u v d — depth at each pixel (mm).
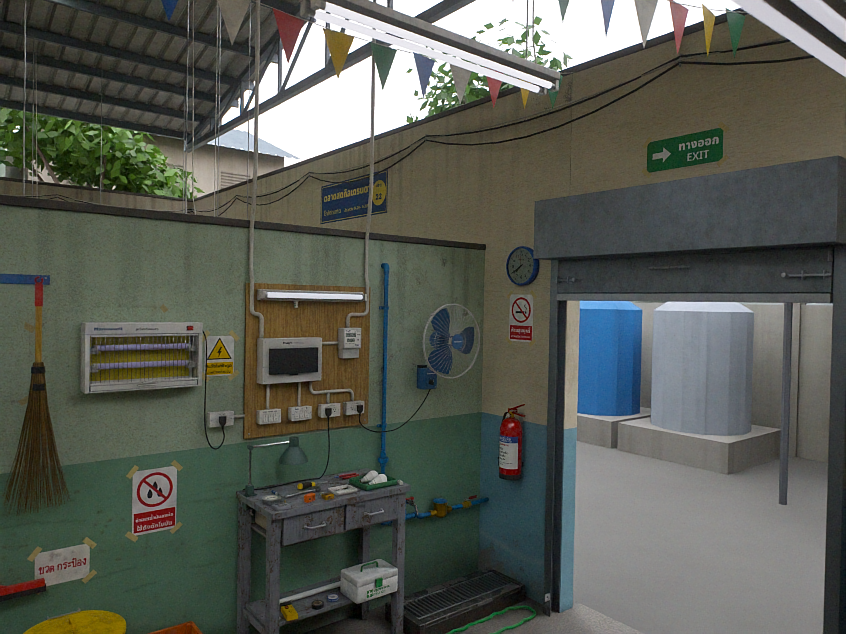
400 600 3358
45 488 2668
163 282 2948
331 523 3063
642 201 3052
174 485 3001
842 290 2521
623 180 3409
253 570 3264
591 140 3574
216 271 3104
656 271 3156
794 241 2519
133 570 2897
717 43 3009
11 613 2603
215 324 3107
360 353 3622
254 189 3164
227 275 3139
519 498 3990
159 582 2971
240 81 7636
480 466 4270
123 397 2852
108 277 2800
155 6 6381
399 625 3358
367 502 3192
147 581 2937
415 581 3941
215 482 3127
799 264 2641
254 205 3174
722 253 2916
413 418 3899
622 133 3415
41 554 2664
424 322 3934
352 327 3583
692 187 2854
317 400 3454
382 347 3739
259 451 3269
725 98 2977
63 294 2692
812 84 2686
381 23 2176
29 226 2609
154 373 2924
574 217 3370
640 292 3227
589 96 3522
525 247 3904
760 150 2852
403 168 4973
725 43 2979
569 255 3395
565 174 3717
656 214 2993
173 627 2953
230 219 3129
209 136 8412
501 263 4125
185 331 2917
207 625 3120
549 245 3504
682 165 3142
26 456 2524
